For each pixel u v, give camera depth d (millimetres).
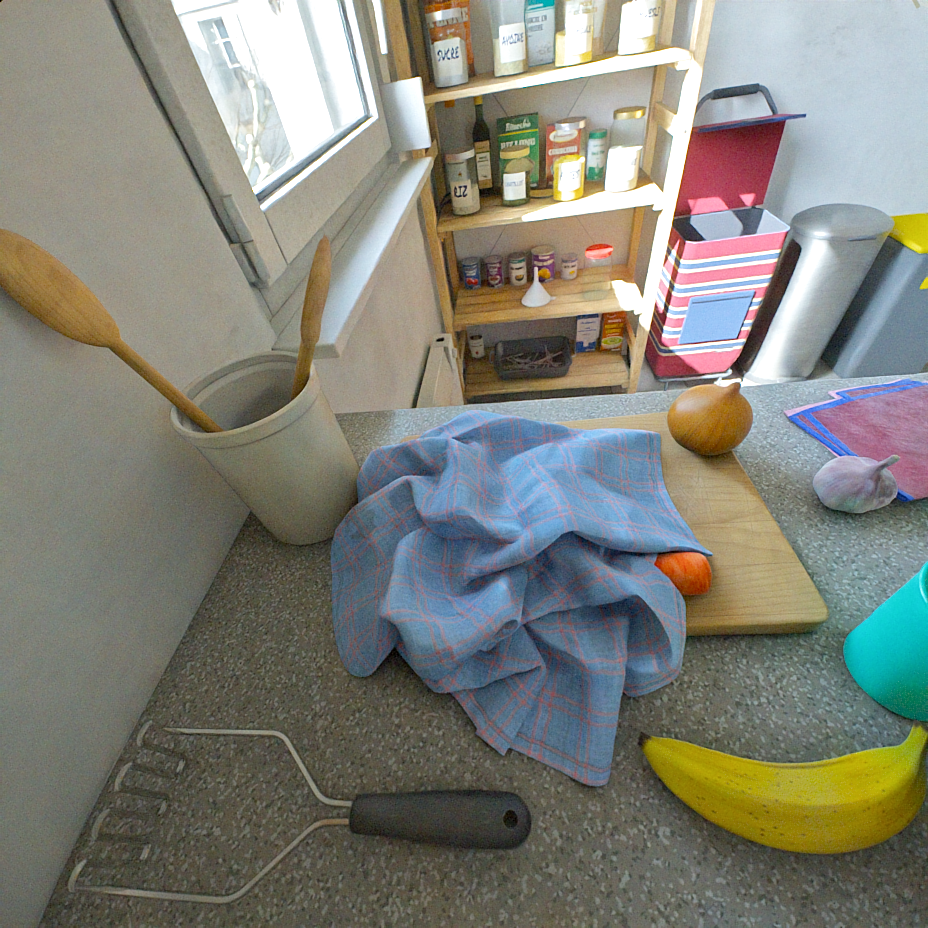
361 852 269
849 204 1497
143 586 355
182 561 395
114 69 345
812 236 1440
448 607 317
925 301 1514
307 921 251
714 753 259
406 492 383
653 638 291
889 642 261
